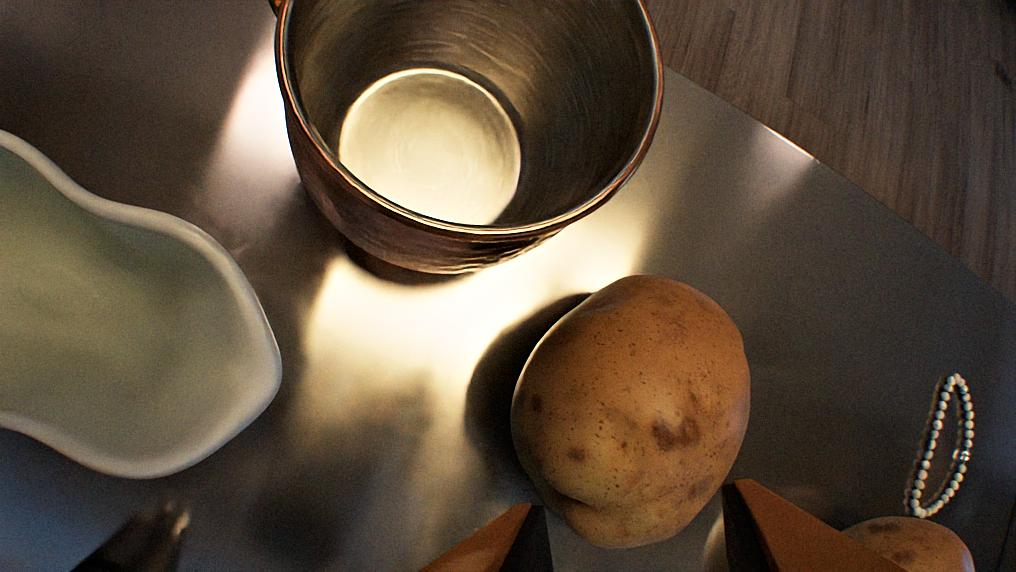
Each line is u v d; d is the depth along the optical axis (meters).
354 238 0.158
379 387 0.200
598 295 0.185
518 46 0.202
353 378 0.199
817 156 1.333
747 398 0.163
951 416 0.265
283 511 0.187
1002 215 1.528
